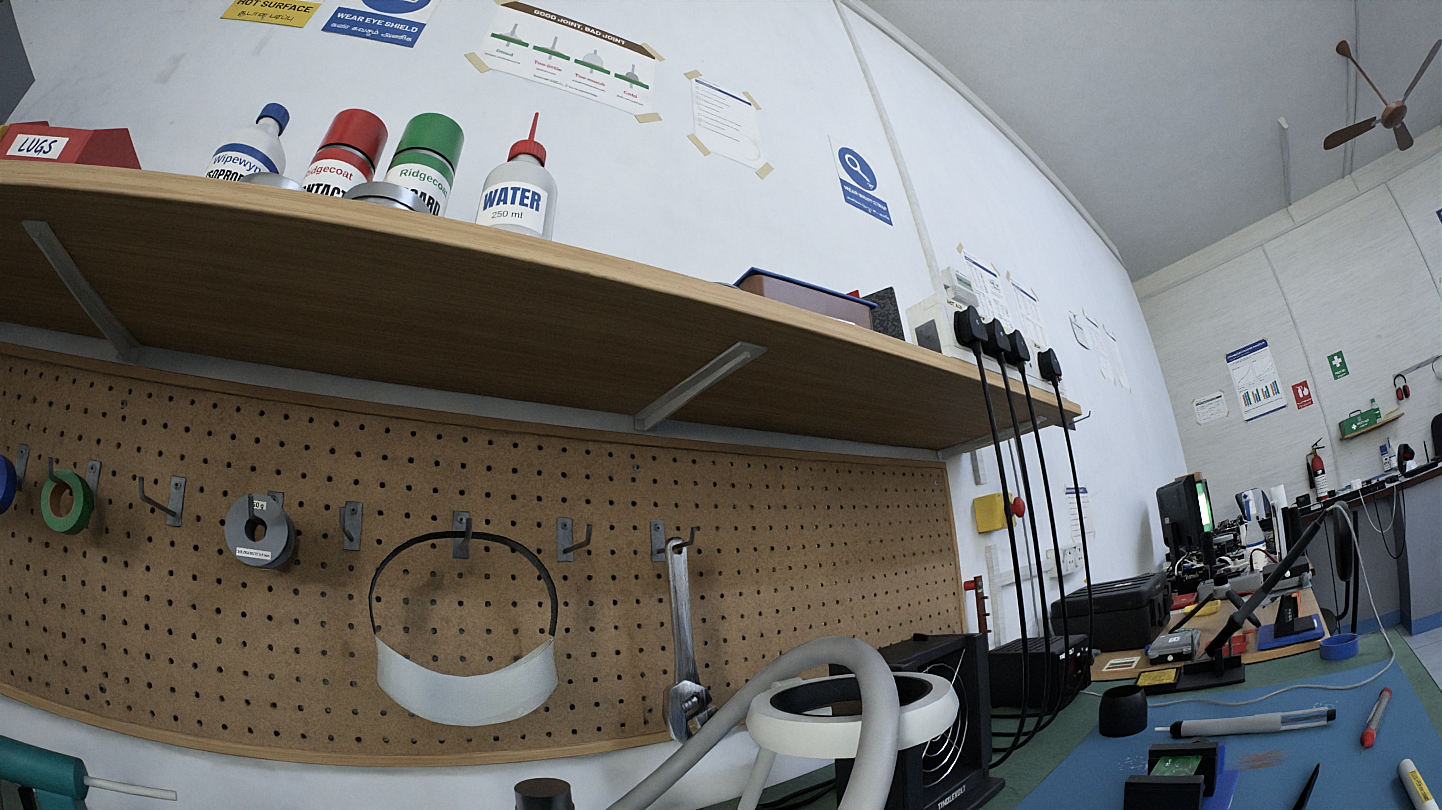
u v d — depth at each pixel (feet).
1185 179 8.242
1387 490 3.649
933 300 1.832
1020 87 6.755
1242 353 9.696
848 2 5.066
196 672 0.809
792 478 2.196
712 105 2.826
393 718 1.110
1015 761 1.457
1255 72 5.093
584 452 1.725
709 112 2.785
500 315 1.142
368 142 1.217
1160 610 2.571
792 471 2.208
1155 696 1.577
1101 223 10.118
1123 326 7.980
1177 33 5.000
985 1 5.343
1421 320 4.930
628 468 1.797
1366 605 3.959
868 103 4.151
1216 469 10.102
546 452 1.649
